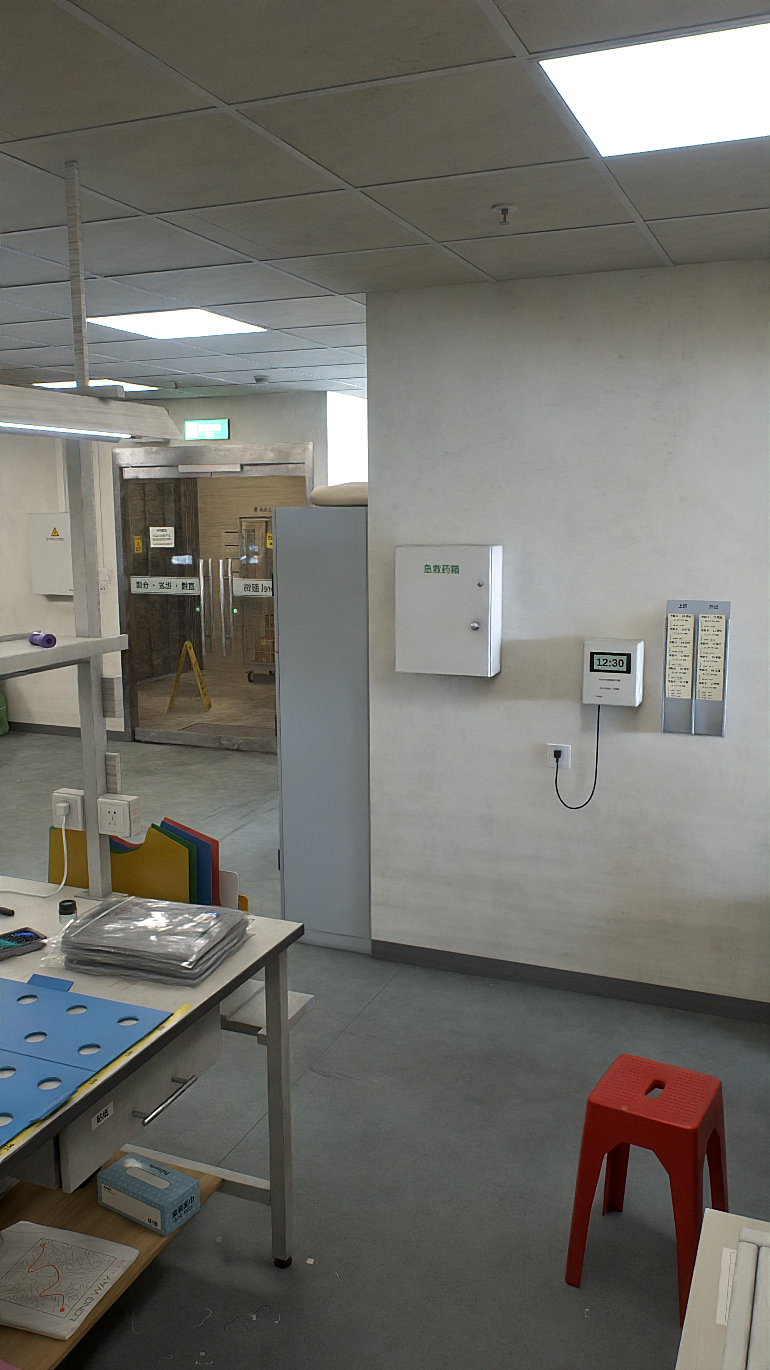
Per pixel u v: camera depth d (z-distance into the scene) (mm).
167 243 3172
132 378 6496
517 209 2828
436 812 4122
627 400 3623
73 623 8360
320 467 7361
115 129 2202
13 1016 2017
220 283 3744
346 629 4173
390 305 3889
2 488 8427
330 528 4135
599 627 3774
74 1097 1753
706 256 3379
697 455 3563
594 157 2398
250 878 5258
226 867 5421
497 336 3758
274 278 3667
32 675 8593
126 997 2110
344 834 4313
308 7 1675
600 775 3853
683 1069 2577
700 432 3549
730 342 3473
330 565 4158
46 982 2148
